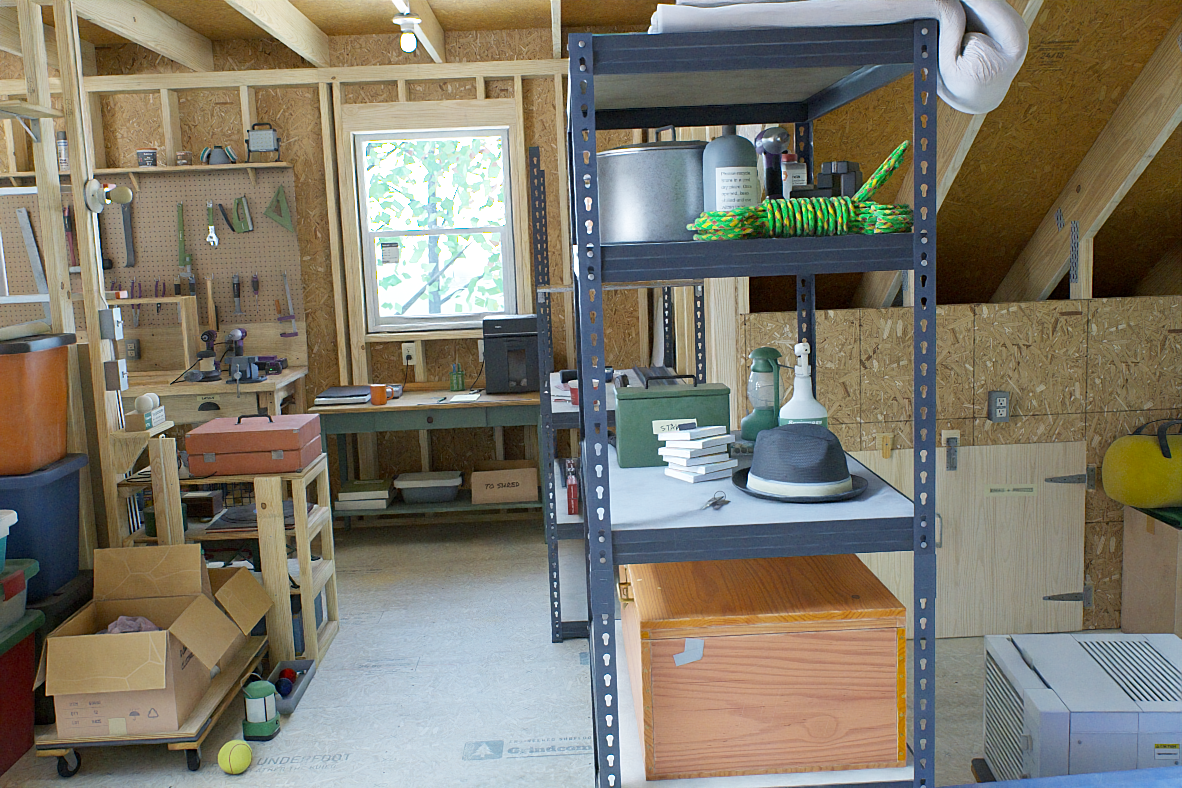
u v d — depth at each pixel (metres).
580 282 1.799
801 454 2.028
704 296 4.173
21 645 3.228
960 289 4.486
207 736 3.353
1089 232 3.704
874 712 1.971
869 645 1.954
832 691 1.964
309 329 5.802
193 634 3.095
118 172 5.407
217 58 5.597
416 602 4.539
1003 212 3.984
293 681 3.694
